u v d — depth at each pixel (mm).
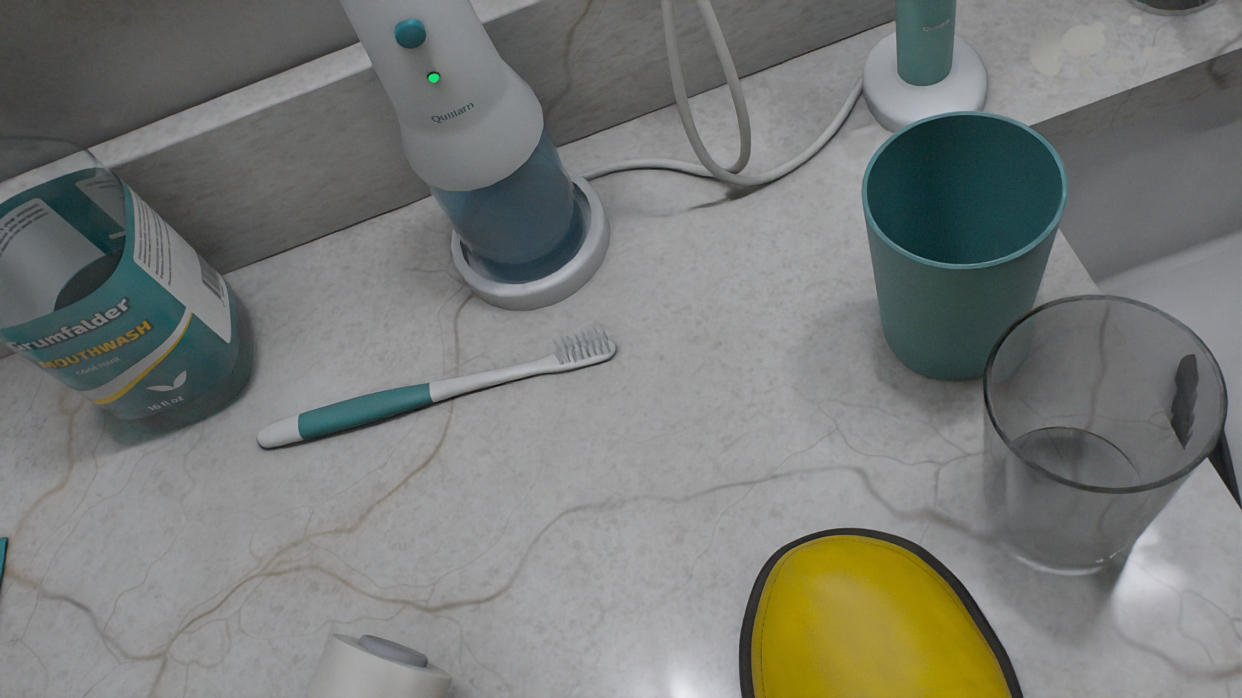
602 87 568
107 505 553
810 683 385
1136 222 630
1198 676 398
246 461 546
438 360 548
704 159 519
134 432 572
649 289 538
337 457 534
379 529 509
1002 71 552
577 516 488
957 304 409
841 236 527
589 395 517
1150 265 666
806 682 386
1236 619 404
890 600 391
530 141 474
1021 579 429
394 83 433
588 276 546
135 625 515
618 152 586
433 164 468
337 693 405
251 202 570
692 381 507
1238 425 610
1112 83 532
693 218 553
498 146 463
